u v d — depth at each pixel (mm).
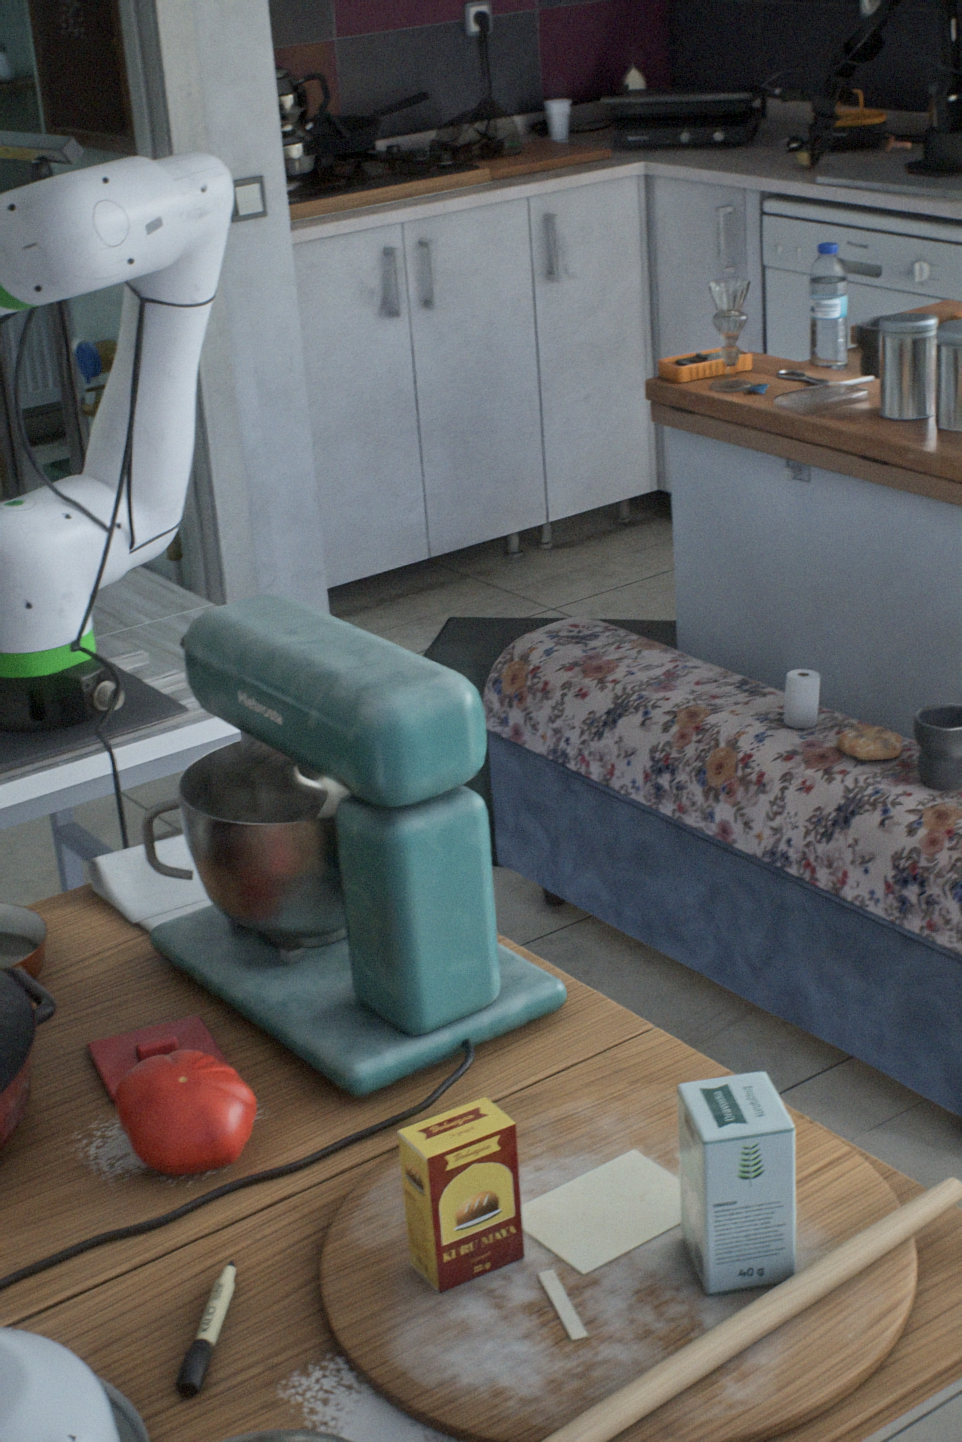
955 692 3239
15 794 2512
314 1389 1440
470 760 1703
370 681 1693
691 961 3401
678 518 3648
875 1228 1494
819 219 4780
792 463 3384
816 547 3394
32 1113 1766
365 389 4911
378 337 4893
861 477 3231
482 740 1709
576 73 5737
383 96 5415
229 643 1816
